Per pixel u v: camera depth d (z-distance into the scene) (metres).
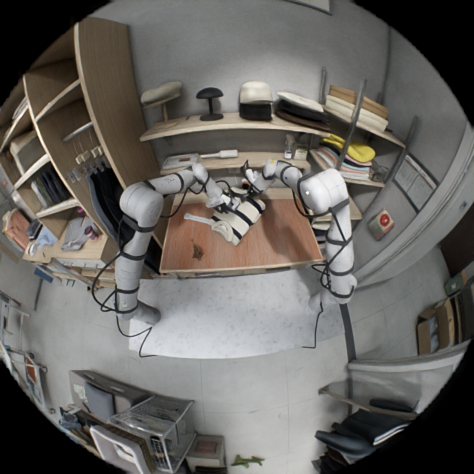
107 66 0.272
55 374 0.603
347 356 1.068
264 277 0.857
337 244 0.383
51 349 0.843
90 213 0.784
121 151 0.586
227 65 0.541
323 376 0.990
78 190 0.658
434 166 0.324
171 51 0.422
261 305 0.767
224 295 0.805
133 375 1.007
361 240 1.140
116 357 1.096
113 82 0.364
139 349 0.609
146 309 0.605
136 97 0.591
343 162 0.722
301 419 0.707
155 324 0.702
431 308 1.001
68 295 1.439
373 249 0.986
